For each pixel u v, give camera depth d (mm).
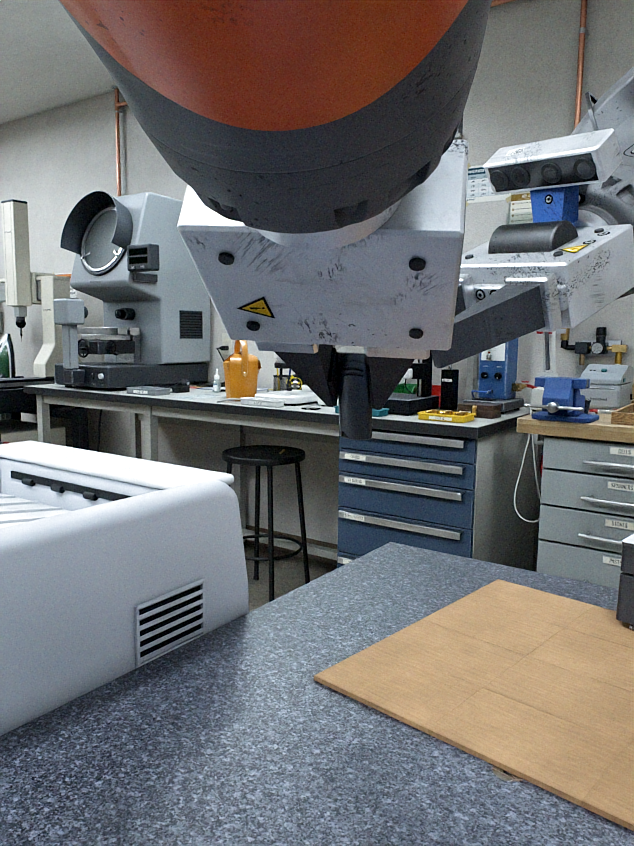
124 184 4044
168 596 579
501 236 484
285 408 2605
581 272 434
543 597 702
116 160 3998
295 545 3190
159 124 173
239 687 525
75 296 4407
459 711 488
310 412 2499
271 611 668
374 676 536
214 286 282
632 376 2362
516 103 2711
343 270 261
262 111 152
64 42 3341
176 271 3471
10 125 4624
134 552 549
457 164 245
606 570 1985
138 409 3122
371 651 578
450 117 184
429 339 300
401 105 162
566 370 2703
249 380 2854
